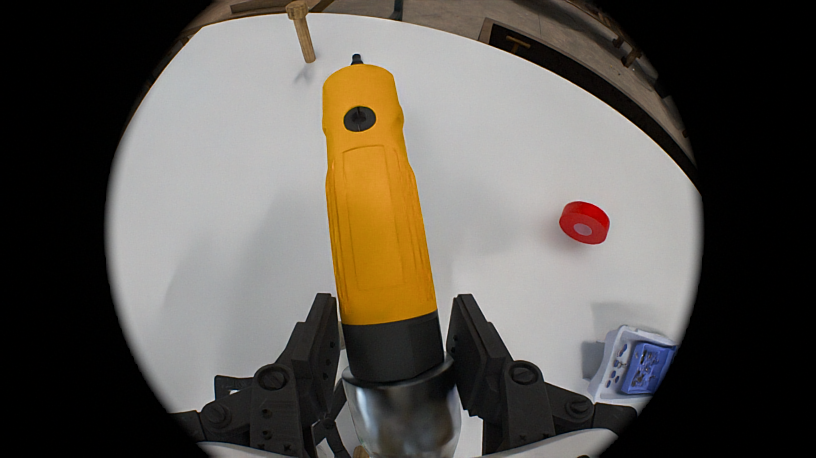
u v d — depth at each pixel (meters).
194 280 0.282
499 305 0.300
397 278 0.091
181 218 0.299
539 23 1.658
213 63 0.374
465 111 0.361
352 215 0.095
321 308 0.089
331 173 0.103
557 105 0.382
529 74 0.396
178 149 0.324
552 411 0.053
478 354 0.072
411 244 0.098
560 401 0.056
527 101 0.377
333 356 0.091
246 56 0.376
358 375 0.089
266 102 0.349
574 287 0.310
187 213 0.302
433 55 0.388
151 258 0.281
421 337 0.092
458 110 0.361
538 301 0.303
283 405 0.050
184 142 0.328
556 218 0.331
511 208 0.330
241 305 0.281
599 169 0.358
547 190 0.340
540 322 0.297
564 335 0.294
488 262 0.311
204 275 0.285
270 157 0.327
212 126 0.336
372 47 0.386
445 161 0.339
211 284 0.283
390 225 0.095
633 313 0.305
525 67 0.400
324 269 0.298
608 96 0.840
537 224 0.327
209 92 0.354
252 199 0.312
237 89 0.355
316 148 0.333
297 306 0.286
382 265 0.091
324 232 0.308
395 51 0.386
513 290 0.305
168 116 0.340
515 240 0.320
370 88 0.105
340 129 0.102
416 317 0.090
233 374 0.258
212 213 0.304
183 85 0.360
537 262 0.315
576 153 0.361
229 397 0.052
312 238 0.306
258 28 0.401
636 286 0.315
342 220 0.097
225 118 0.340
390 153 0.101
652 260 0.328
